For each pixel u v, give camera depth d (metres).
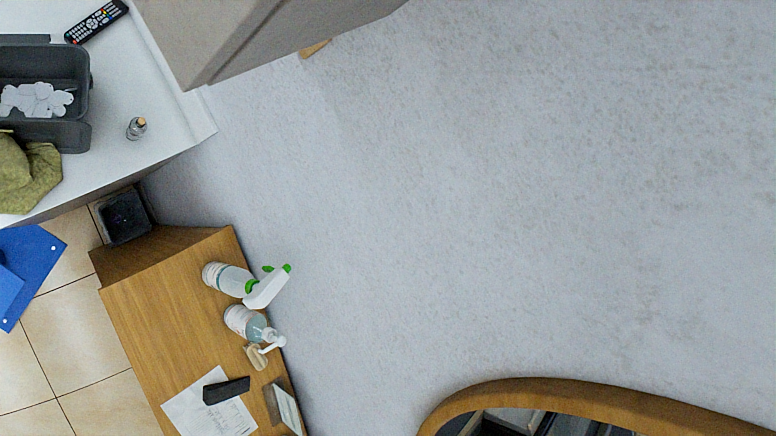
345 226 0.382
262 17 0.122
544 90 0.114
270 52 0.180
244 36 0.137
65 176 0.713
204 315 0.656
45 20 0.805
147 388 0.611
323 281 0.458
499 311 0.165
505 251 0.161
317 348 0.511
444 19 0.179
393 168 0.282
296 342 0.587
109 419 1.323
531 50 0.117
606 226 0.080
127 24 0.813
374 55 0.265
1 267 0.677
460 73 0.180
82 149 0.699
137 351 0.632
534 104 0.123
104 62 0.783
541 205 0.127
